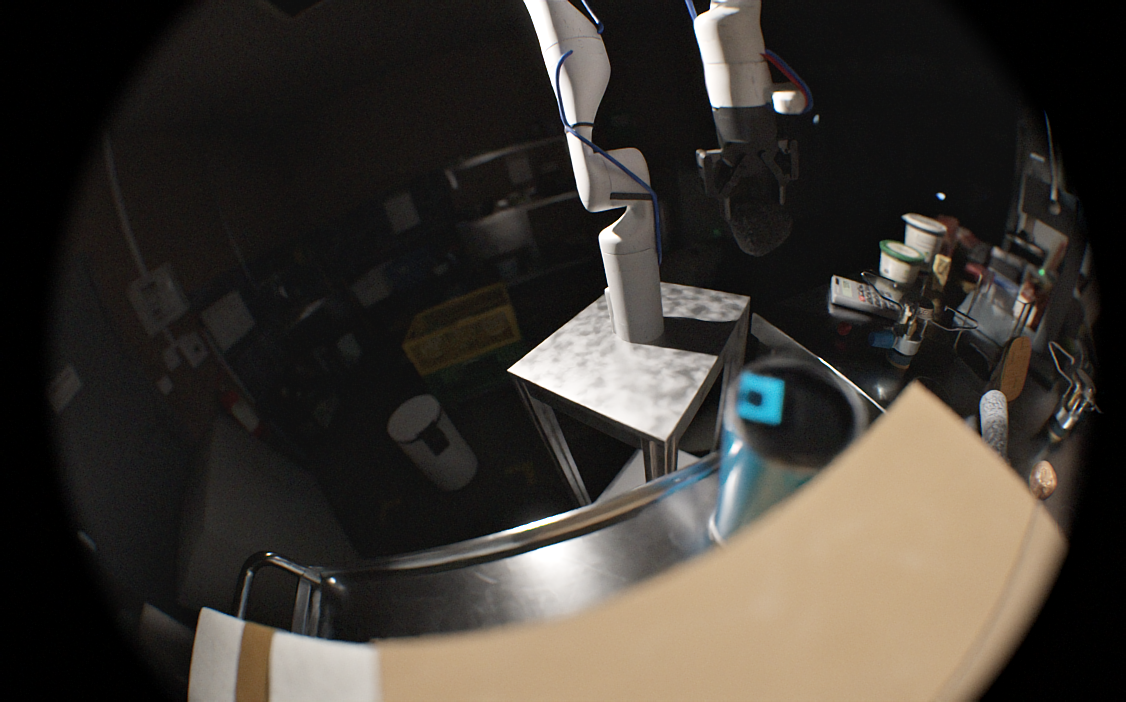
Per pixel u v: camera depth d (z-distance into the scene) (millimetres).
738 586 74
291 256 2048
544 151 2833
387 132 2254
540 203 2515
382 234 2826
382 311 3289
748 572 76
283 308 1928
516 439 1531
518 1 1389
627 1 1581
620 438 448
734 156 283
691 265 1996
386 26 1138
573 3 1565
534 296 2945
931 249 357
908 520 60
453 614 230
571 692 58
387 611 231
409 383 2220
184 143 635
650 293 492
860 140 2575
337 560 833
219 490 535
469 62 2068
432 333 1447
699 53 2370
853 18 890
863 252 2315
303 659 73
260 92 967
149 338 604
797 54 2347
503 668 66
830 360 339
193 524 383
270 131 1604
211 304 1122
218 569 351
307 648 80
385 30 1184
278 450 1511
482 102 2368
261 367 1553
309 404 1652
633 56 2342
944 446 70
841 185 3376
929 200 1959
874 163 2681
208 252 1090
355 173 2373
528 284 3256
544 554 276
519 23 1798
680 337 534
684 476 302
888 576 51
